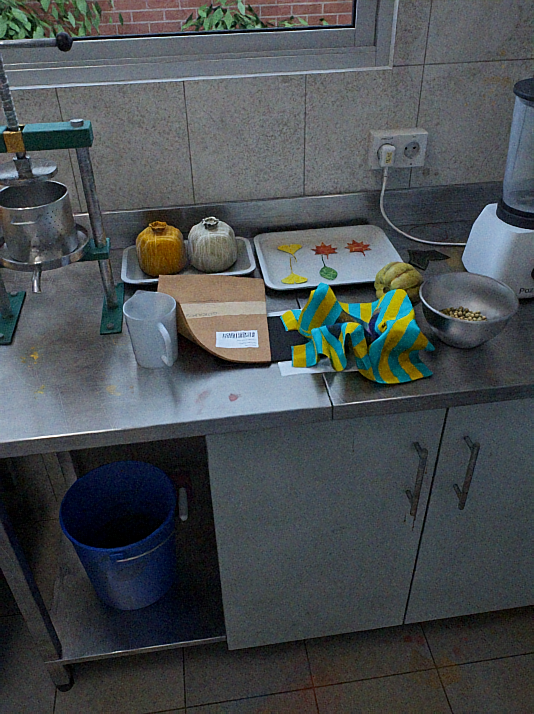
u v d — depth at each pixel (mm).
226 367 1097
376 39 1310
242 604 1358
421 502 1237
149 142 1339
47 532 1863
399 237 1476
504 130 1436
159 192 1406
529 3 1283
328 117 1362
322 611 1421
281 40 1291
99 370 1096
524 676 1508
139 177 1380
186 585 1559
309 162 1415
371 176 1457
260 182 1426
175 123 1323
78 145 1035
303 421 1026
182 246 1328
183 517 1422
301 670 1529
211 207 1426
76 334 1184
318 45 1307
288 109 1339
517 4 1281
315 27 1289
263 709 1459
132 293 1297
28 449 977
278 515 1198
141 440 1000
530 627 1605
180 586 1557
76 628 1474
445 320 1070
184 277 1294
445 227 1513
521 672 1516
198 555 1627
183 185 1405
